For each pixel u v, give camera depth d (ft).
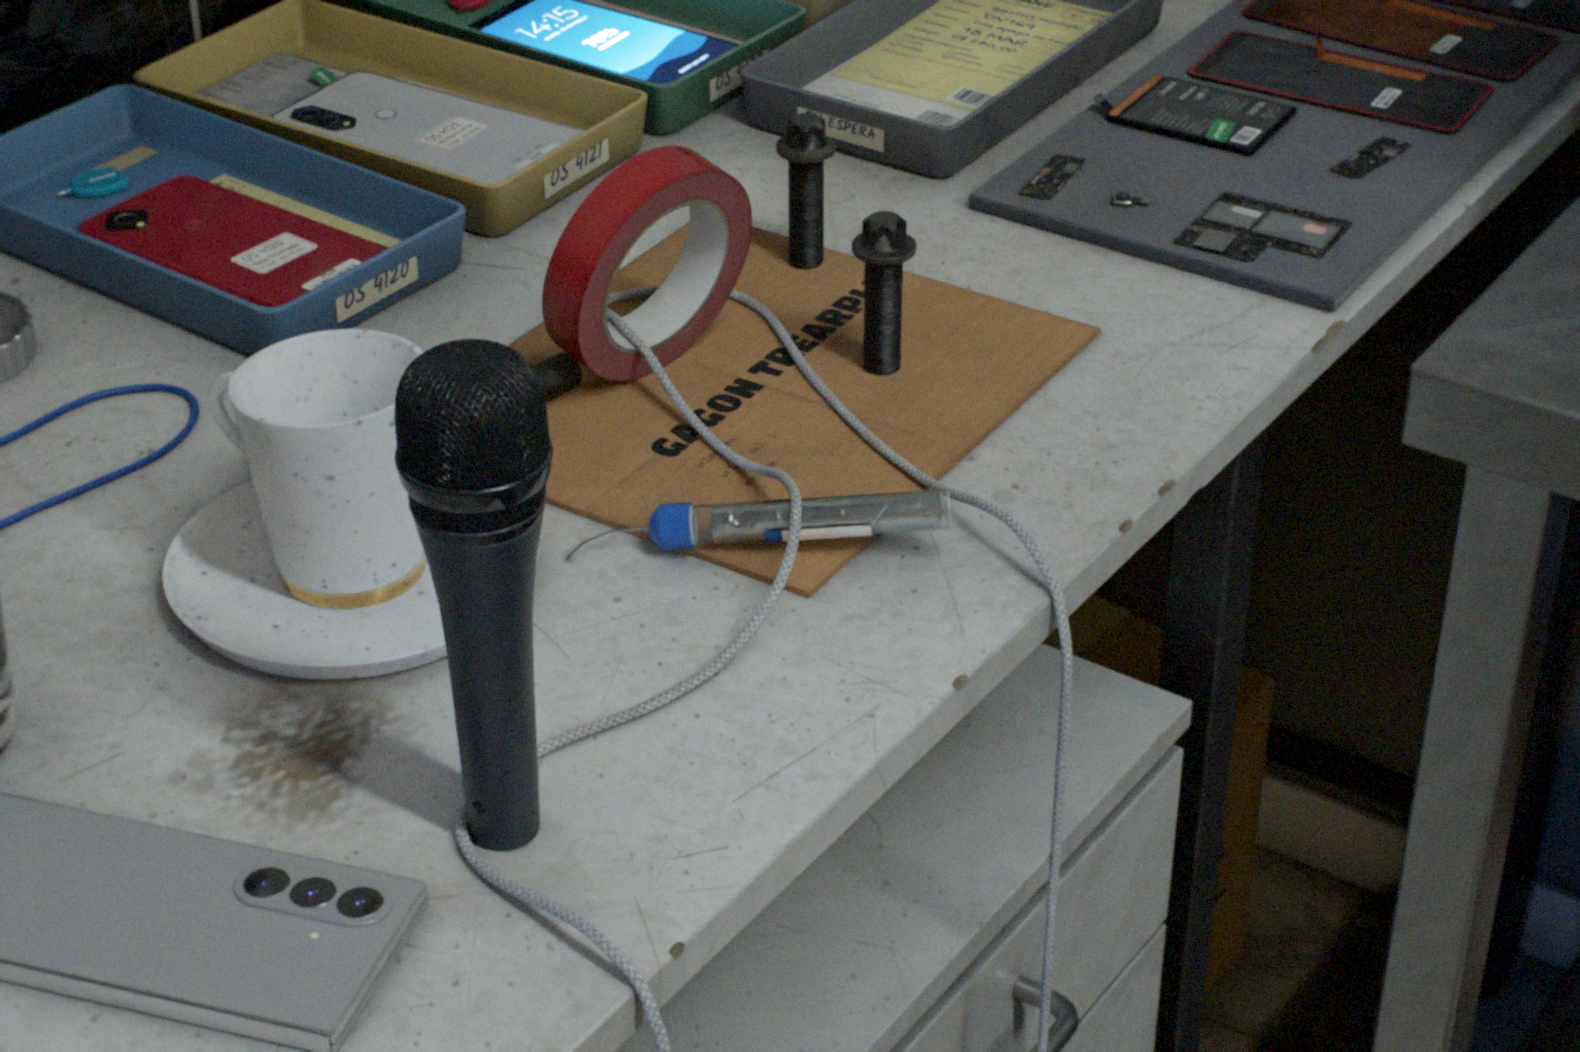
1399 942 4.322
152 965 2.667
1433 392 3.688
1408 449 6.285
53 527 3.386
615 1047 2.681
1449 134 4.266
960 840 3.783
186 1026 2.636
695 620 3.208
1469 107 4.337
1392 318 6.145
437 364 2.554
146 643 3.175
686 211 4.115
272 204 4.111
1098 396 3.642
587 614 3.220
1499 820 4.154
